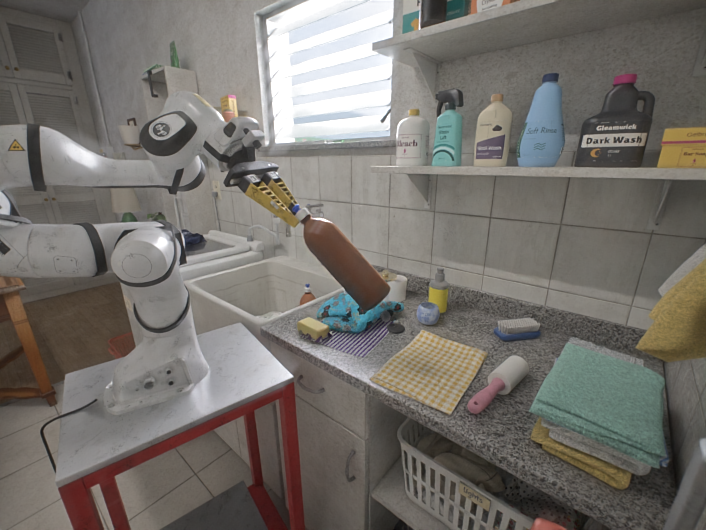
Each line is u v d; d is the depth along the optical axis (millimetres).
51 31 3092
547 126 774
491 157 902
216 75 1852
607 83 807
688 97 727
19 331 1745
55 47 3133
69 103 3292
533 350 898
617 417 519
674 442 604
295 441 885
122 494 1408
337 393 885
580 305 954
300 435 1069
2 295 1679
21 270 625
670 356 463
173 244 701
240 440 1446
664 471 546
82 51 3180
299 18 1601
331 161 1442
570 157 885
